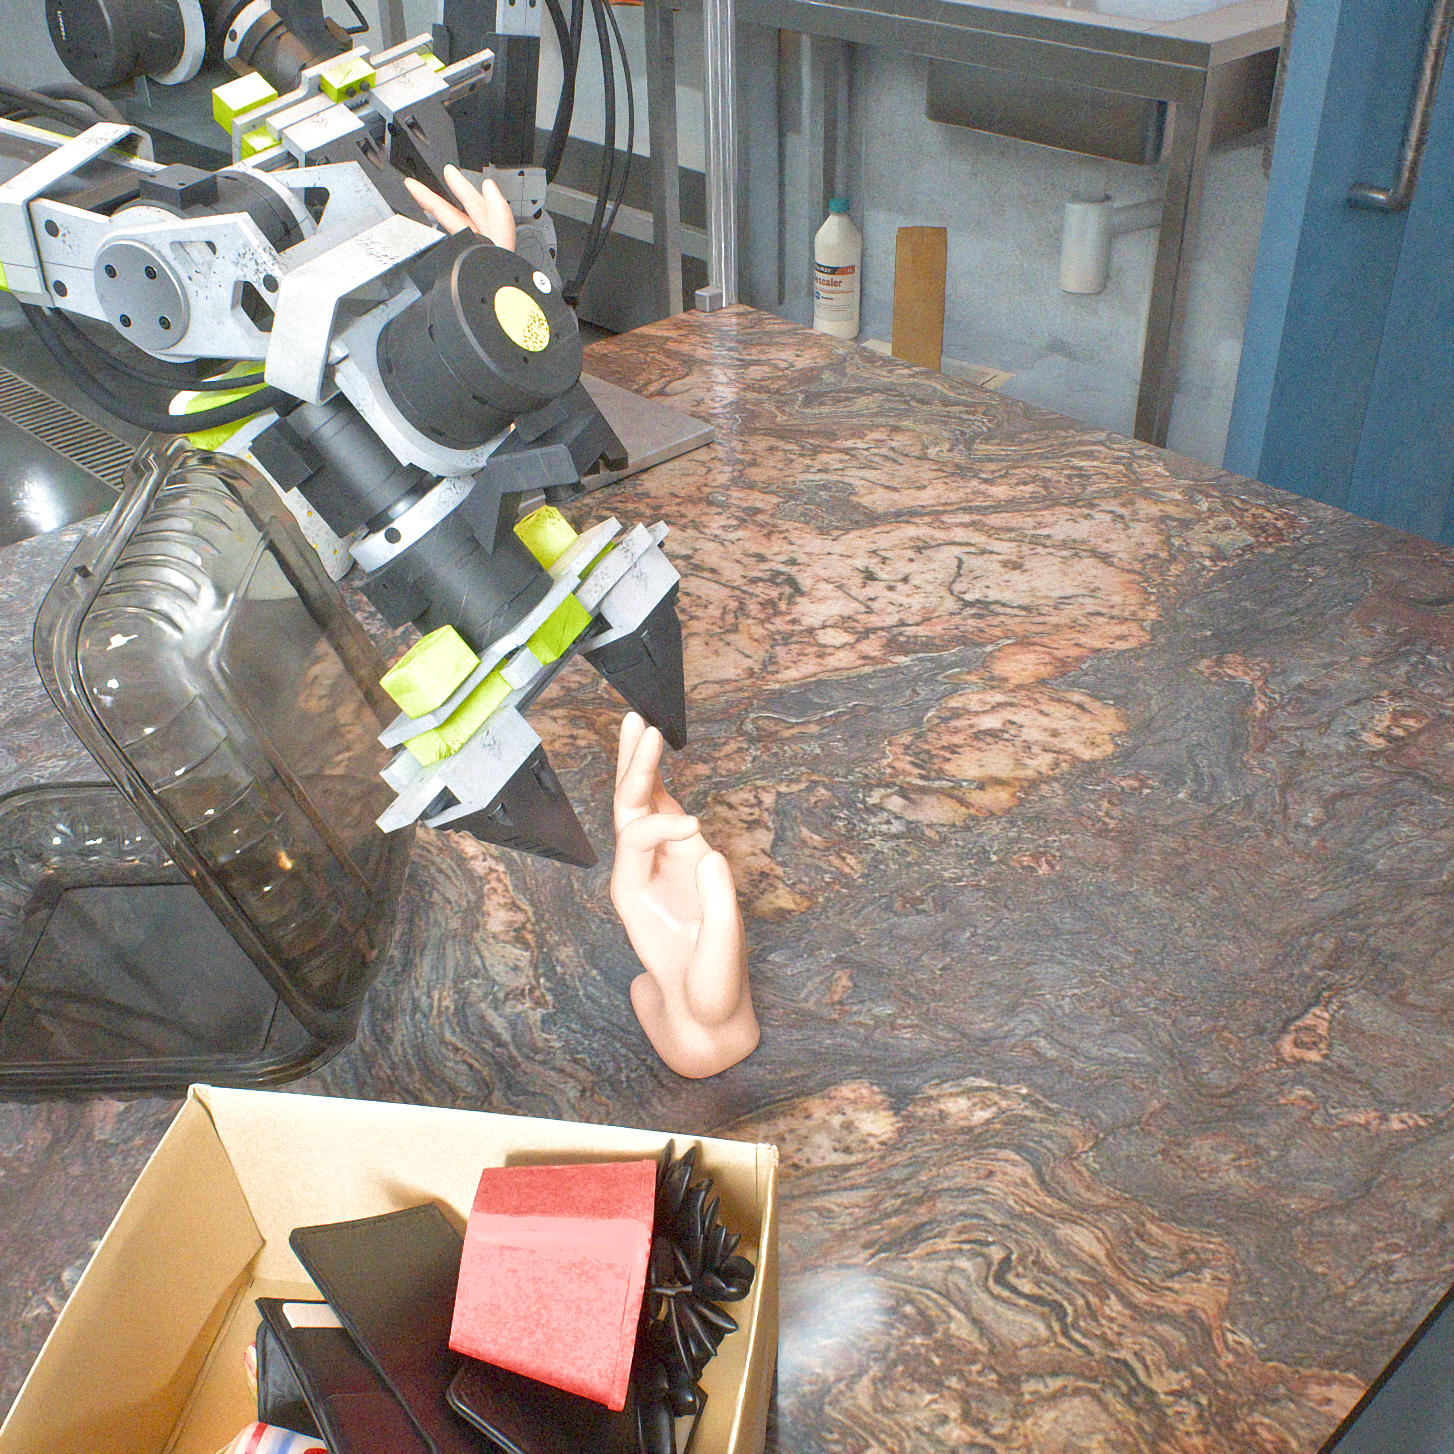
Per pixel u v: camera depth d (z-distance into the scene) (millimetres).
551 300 615
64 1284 648
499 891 844
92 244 617
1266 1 2163
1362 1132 700
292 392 598
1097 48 2072
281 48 935
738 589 1102
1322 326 1584
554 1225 506
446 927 822
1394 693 981
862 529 1170
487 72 1001
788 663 1023
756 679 1008
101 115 707
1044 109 2234
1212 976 781
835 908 828
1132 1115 710
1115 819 884
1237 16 2088
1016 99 2260
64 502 3035
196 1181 586
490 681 662
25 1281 650
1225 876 843
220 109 914
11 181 627
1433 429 1823
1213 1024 755
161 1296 569
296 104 928
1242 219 2567
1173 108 2138
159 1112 723
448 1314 539
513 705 669
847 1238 659
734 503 1209
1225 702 977
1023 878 845
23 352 3673
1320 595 1080
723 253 1522
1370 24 1422
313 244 602
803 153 3179
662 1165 551
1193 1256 649
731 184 1495
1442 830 871
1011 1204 672
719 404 1362
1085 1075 730
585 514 1199
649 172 3376
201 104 5564
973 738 951
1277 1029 752
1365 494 1787
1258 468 1623
